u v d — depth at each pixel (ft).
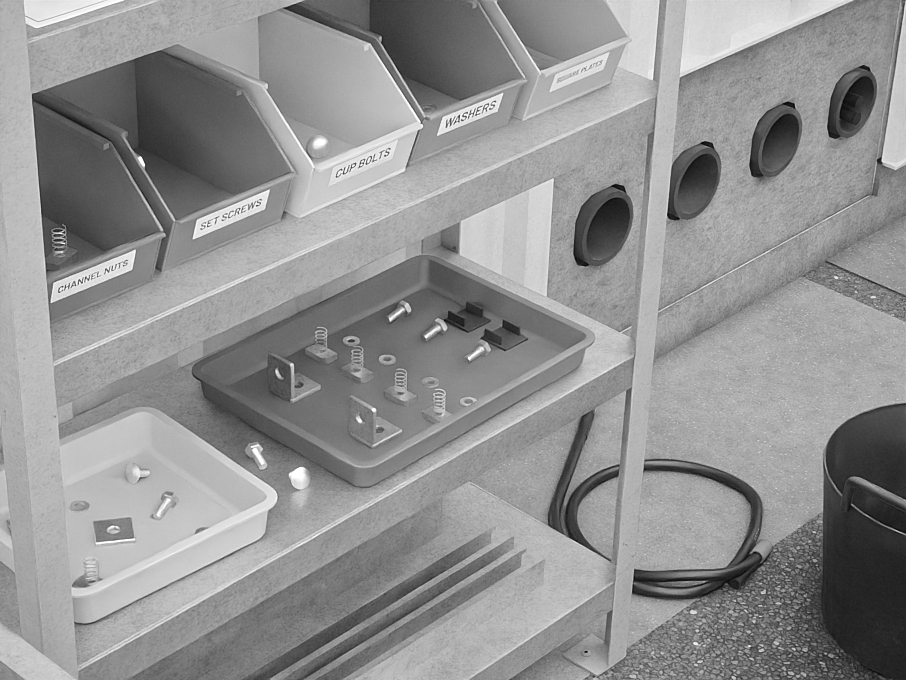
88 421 7.690
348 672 8.168
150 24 5.700
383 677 8.129
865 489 8.523
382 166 6.907
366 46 6.915
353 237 6.674
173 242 6.329
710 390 10.956
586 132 7.394
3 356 5.842
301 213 6.724
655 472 10.292
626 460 8.446
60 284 6.008
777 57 11.021
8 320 5.749
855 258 12.220
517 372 8.047
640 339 8.166
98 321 6.134
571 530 9.784
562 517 9.945
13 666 4.402
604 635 9.196
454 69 7.467
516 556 8.709
